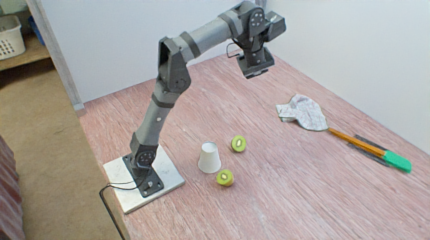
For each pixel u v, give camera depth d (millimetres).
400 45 943
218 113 1175
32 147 2128
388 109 1065
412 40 906
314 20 1198
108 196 1817
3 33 2358
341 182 925
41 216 1723
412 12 877
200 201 884
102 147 1051
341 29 1106
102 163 997
